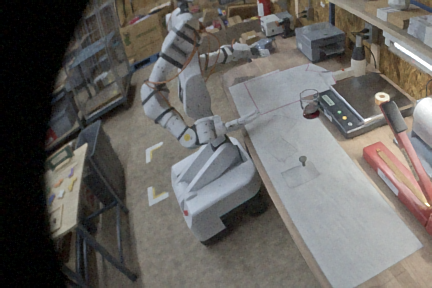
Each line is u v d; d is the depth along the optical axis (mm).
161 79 971
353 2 1149
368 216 1005
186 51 995
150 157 2258
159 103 985
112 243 1622
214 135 1109
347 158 1172
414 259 910
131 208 1870
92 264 1444
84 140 1661
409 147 947
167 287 1520
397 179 1048
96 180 1589
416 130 1234
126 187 1999
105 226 1702
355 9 1083
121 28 2879
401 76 1548
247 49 1713
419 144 1225
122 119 2616
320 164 1143
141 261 1595
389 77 1644
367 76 1447
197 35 980
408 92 1557
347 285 838
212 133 1096
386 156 1117
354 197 1052
